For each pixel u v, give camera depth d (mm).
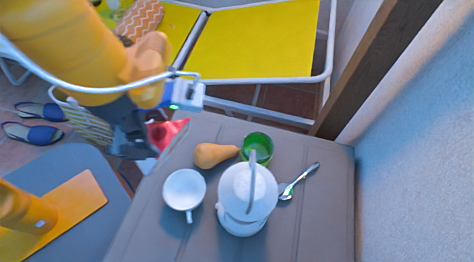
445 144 425
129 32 1105
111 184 873
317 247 578
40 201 727
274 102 1487
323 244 583
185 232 582
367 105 786
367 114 770
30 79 1477
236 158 688
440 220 397
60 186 850
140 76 246
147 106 245
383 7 503
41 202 730
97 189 851
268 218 607
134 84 226
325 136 832
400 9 456
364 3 1073
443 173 414
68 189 846
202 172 661
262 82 942
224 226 569
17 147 1243
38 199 725
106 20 1326
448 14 499
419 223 441
